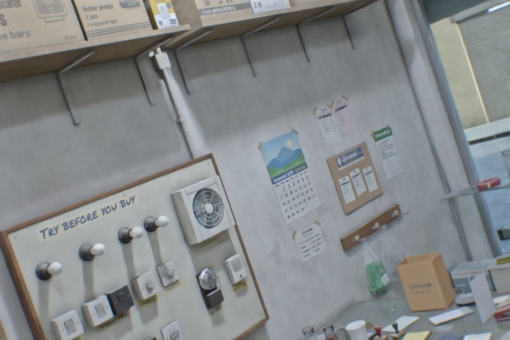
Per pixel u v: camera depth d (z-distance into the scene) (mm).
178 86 2952
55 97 2516
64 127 2517
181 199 2688
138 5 2529
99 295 2417
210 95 3077
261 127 3273
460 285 4129
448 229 4309
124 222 2552
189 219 2688
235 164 3100
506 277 3867
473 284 2650
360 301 3473
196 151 2949
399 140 4116
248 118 3222
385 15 4296
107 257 2471
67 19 2291
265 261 3109
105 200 2513
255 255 3073
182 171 2800
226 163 3061
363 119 3892
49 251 2317
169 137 2859
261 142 3249
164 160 2816
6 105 2373
